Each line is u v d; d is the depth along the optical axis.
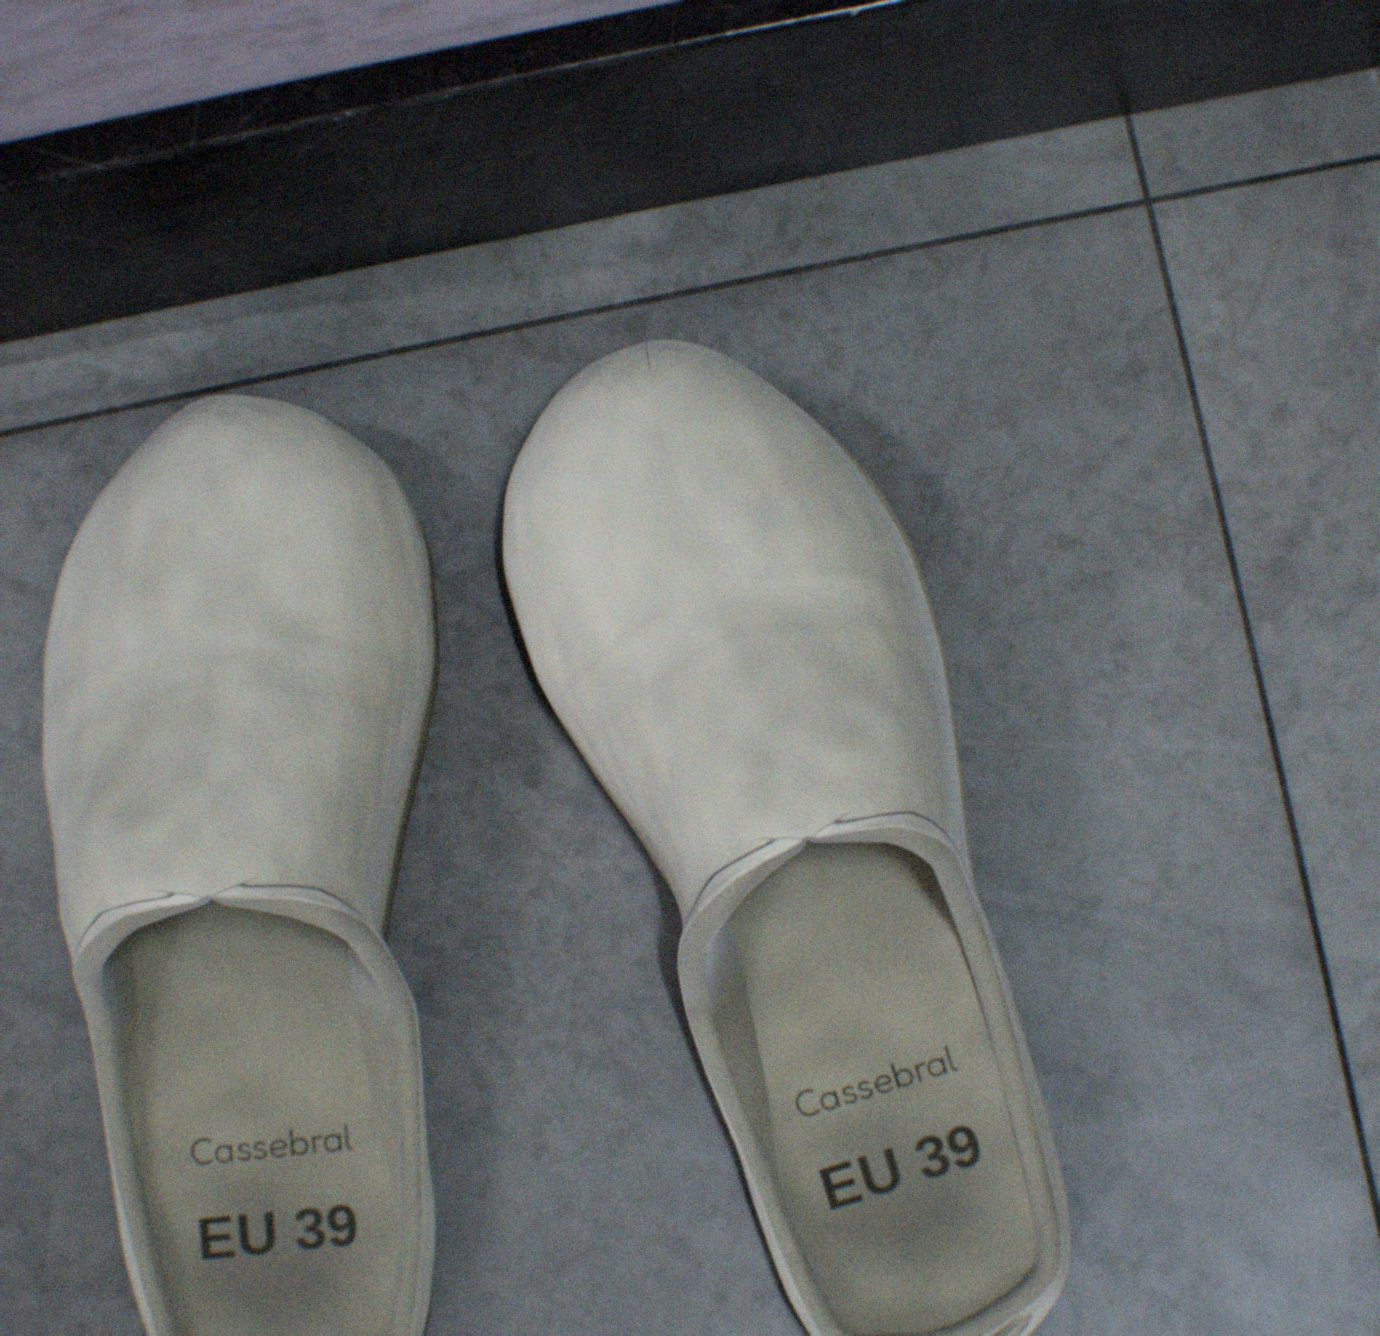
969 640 0.905
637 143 0.889
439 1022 0.891
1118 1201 0.872
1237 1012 0.880
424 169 0.879
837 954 0.875
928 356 0.922
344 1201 0.867
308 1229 0.866
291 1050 0.877
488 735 0.907
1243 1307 0.864
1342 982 0.881
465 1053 0.889
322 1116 0.872
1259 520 0.907
